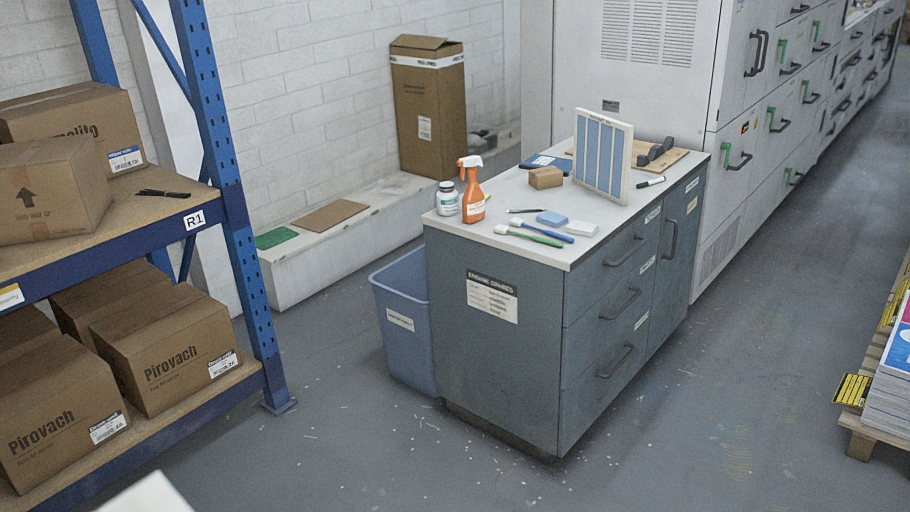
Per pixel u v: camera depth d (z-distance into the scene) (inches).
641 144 106.36
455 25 167.24
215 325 94.23
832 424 95.76
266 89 129.36
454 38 168.35
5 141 83.90
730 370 108.28
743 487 86.61
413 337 101.75
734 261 140.21
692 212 103.44
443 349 96.37
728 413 99.31
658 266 97.78
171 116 109.39
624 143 82.79
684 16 97.70
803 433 94.57
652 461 91.75
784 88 128.14
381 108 155.31
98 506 89.39
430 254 89.51
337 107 144.73
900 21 244.25
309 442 98.83
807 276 133.11
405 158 162.71
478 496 88.06
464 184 168.11
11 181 71.34
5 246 74.47
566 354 80.31
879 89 245.72
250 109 127.82
